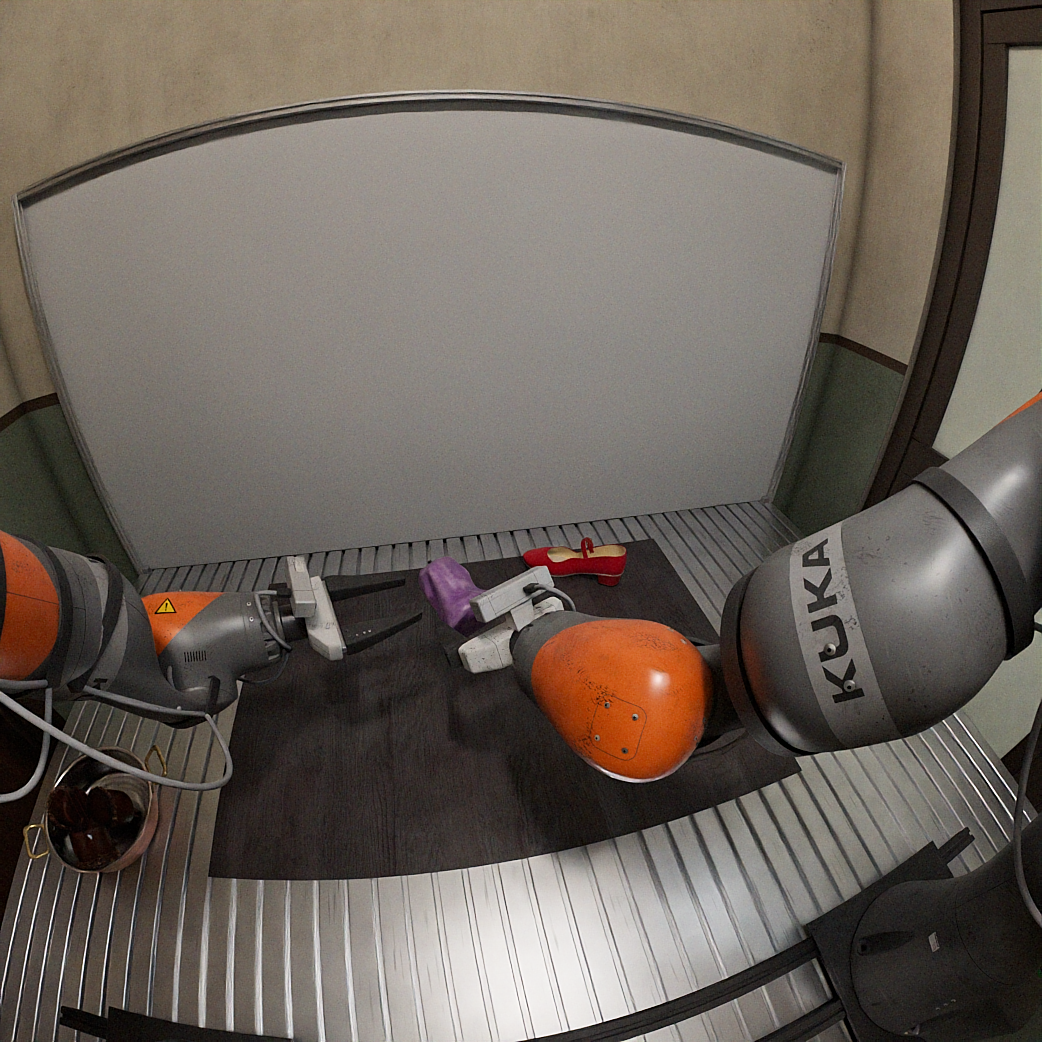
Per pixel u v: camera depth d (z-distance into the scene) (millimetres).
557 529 1234
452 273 845
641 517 1280
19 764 643
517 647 437
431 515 1154
